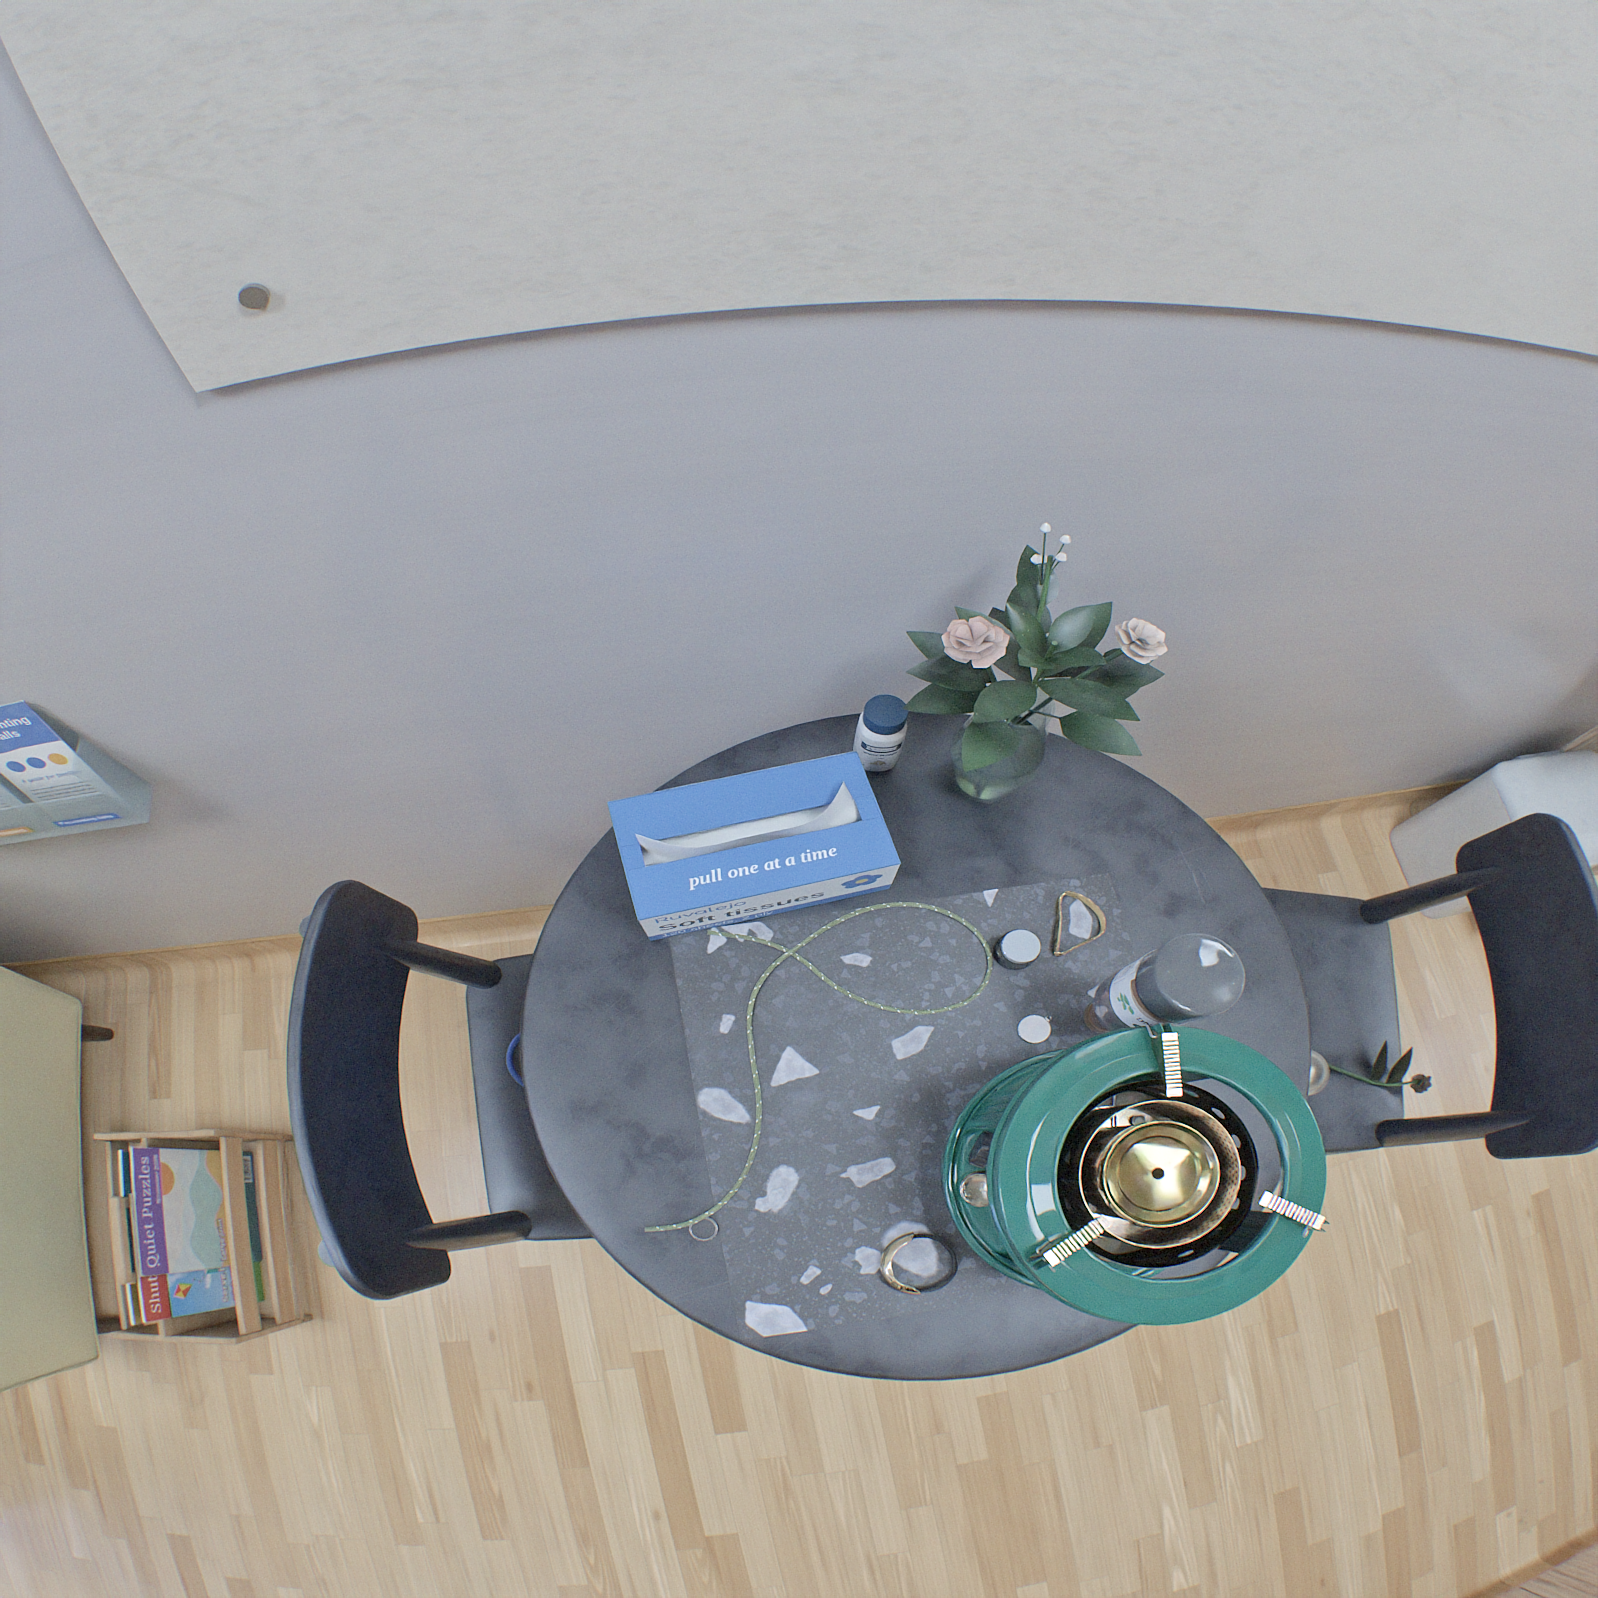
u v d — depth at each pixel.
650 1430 1.196
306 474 0.514
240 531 0.548
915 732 0.903
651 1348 1.257
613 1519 1.122
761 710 0.930
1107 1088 0.541
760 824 0.800
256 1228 1.259
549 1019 0.770
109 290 0.347
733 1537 1.116
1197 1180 0.542
